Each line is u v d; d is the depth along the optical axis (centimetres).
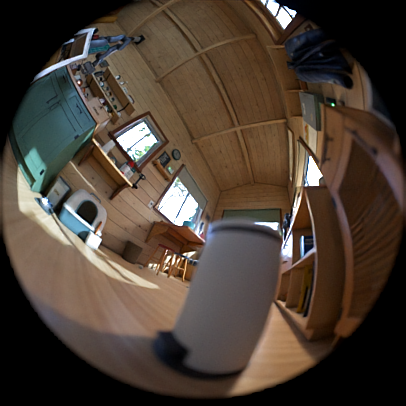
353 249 11.8
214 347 9.2
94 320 7.8
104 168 112.0
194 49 120.4
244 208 329.6
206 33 77.8
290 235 88.0
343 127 13.9
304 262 46.9
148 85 156.0
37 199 24.0
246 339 9.9
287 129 177.6
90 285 21.3
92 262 41.6
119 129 125.0
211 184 363.9
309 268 41.0
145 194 169.7
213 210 365.8
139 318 21.3
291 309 36.8
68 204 54.6
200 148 309.7
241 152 310.4
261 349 10.9
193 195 274.0
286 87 69.2
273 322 33.8
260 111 194.2
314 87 38.3
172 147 224.6
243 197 358.3
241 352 7.5
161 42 95.7
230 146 300.4
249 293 17.0
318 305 14.3
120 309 20.5
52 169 42.2
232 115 228.5
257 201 323.9
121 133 137.8
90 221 93.0
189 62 147.1
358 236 10.9
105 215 89.3
